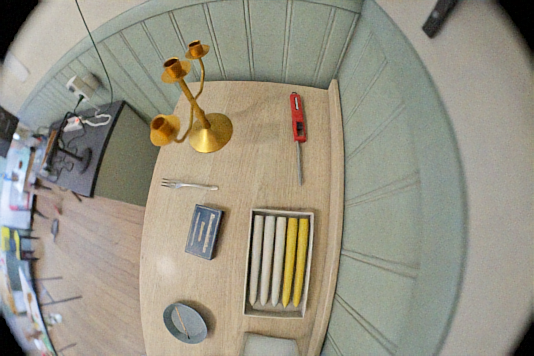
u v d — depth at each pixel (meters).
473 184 0.072
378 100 0.220
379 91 0.215
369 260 0.213
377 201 0.220
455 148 0.089
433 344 0.058
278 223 0.357
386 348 0.113
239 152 0.416
